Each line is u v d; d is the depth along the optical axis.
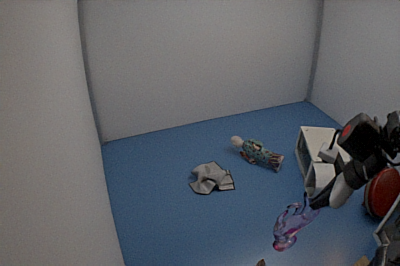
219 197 0.884
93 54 0.908
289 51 1.245
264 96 1.346
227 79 1.205
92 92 0.971
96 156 0.787
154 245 0.721
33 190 0.156
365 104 1.067
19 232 0.108
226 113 1.313
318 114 1.355
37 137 0.196
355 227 0.732
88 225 0.337
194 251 0.708
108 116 1.078
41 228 0.148
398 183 0.702
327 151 0.441
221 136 1.178
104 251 0.397
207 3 0.962
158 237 0.746
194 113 1.241
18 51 0.157
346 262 0.625
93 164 0.641
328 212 0.803
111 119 1.092
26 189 0.142
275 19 1.112
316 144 0.909
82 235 0.276
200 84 1.167
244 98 1.304
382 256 0.465
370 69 0.979
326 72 1.280
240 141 1.035
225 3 0.988
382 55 0.880
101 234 0.433
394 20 0.731
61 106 0.341
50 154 0.232
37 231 0.138
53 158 0.241
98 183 0.648
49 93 0.270
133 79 1.034
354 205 0.815
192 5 0.946
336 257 0.648
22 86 0.167
